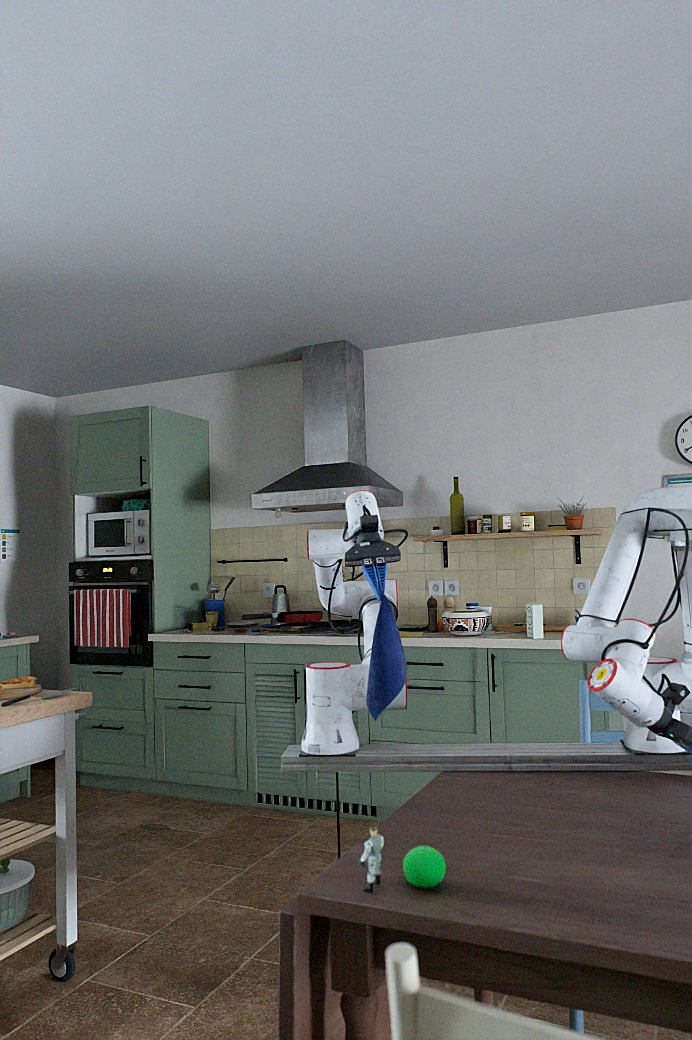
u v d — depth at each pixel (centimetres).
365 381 444.5
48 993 231.9
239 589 473.6
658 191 261.0
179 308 364.5
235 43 180.9
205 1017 217.2
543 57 189.2
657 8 173.4
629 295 364.8
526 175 247.4
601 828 146.9
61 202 256.3
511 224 283.4
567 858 132.8
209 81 194.7
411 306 371.4
